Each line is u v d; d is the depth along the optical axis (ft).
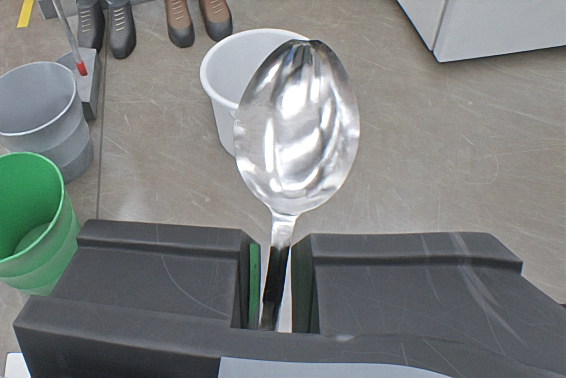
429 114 3.789
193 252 0.203
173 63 5.055
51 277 3.252
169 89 4.788
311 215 3.477
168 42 5.329
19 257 2.807
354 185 3.552
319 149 0.484
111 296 0.189
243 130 0.503
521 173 3.199
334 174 0.456
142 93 4.845
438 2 3.763
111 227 0.226
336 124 0.475
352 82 4.260
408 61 4.256
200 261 0.201
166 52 5.214
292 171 0.488
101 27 5.665
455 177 3.319
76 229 3.388
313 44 0.488
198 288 0.185
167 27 5.411
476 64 3.996
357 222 3.341
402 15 4.703
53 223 2.860
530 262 2.814
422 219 3.190
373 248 0.179
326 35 4.773
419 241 0.174
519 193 3.104
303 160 0.490
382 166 3.594
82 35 5.430
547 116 3.478
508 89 3.721
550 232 2.917
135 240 0.213
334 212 3.445
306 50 0.496
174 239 0.209
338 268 0.181
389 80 4.163
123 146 4.399
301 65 0.503
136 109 4.703
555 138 3.344
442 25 3.766
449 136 3.581
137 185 4.048
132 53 5.353
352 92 0.458
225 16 5.026
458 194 3.217
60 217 2.968
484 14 3.493
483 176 3.249
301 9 5.155
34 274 3.089
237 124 0.501
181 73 4.912
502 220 3.000
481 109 3.655
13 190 3.624
